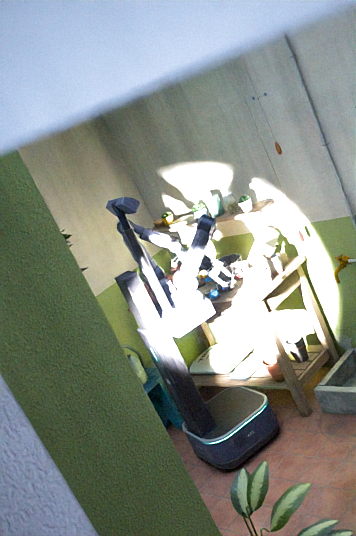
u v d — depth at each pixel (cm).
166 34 22.3
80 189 450.8
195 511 227.3
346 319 430.9
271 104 381.4
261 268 397.6
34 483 110.1
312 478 362.0
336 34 337.4
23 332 187.4
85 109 26.6
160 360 383.1
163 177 463.9
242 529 347.5
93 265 453.6
